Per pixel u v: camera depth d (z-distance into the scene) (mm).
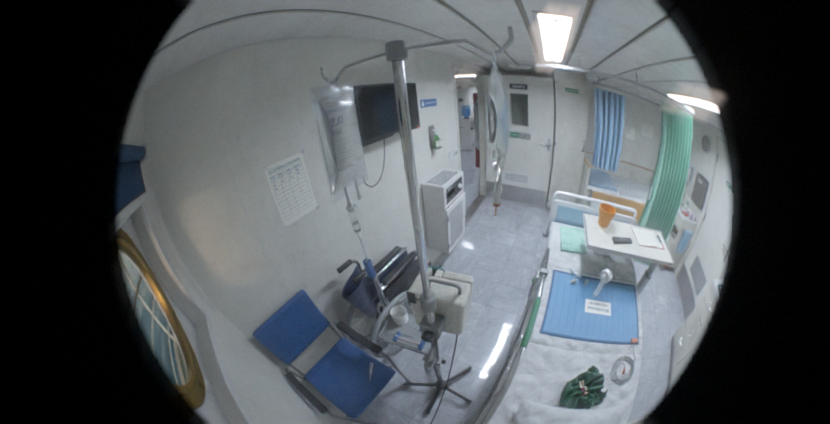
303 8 372
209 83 344
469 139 5928
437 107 1763
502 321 1524
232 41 308
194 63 222
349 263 1071
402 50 233
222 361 227
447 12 662
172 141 265
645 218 1051
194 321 269
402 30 893
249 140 608
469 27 873
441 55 1639
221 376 167
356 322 1365
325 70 819
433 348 617
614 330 607
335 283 1162
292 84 700
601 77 1466
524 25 714
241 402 142
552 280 1080
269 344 653
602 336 620
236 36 296
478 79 2682
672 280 947
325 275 1090
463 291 553
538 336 786
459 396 918
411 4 559
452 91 1938
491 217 2962
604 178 2241
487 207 3215
